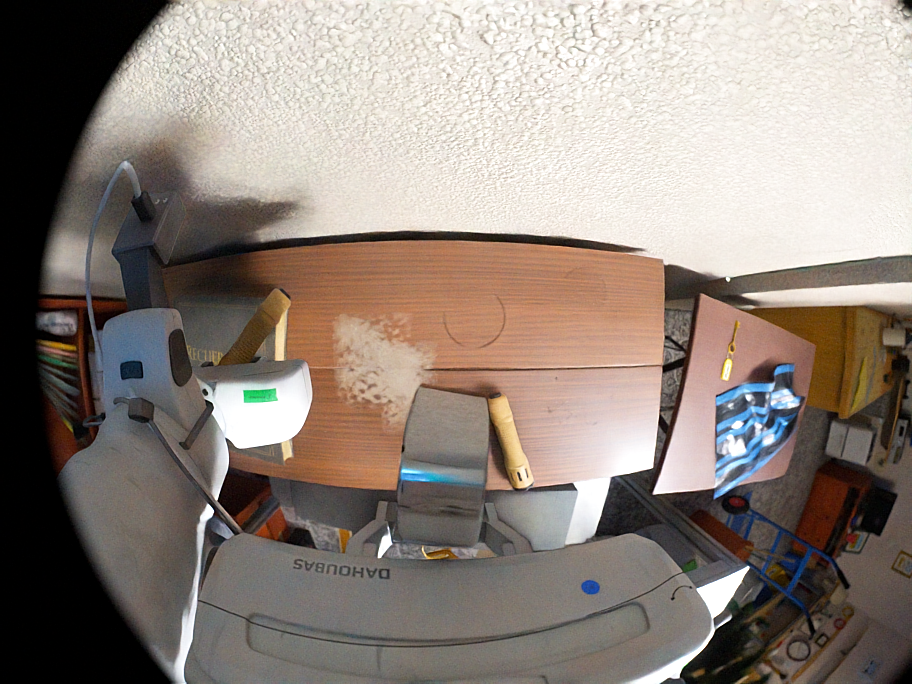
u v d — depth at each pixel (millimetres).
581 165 215
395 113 136
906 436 1120
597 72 110
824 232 248
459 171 224
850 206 167
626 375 437
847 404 661
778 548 1871
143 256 57
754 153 152
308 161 164
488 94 130
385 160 191
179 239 206
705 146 161
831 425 1819
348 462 353
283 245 361
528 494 853
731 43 68
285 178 178
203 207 165
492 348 392
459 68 106
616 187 252
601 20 75
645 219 330
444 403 108
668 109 131
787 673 727
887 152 76
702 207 269
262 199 200
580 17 74
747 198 225
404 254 360
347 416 352
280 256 316
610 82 117
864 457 1391
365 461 359
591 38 87
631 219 335
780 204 217
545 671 53
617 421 439
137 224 51
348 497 728
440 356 378
